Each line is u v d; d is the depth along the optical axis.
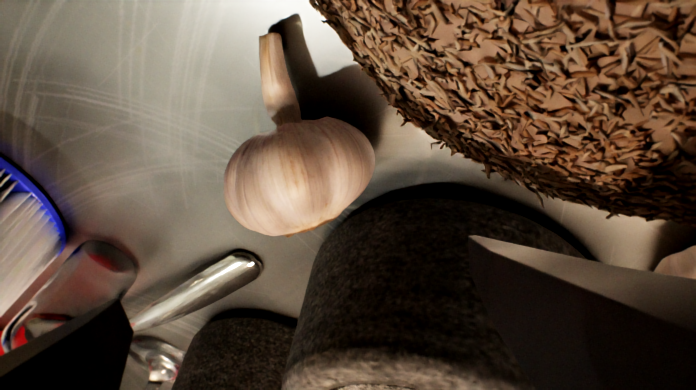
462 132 0.060
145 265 0.316
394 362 0.162
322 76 0.186
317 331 0.187
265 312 0.313
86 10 0.197
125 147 0.245
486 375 0.155
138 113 0.227
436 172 0.201
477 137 0.057
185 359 0.322
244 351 0.294
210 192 0.250
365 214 0.212
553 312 0.083
